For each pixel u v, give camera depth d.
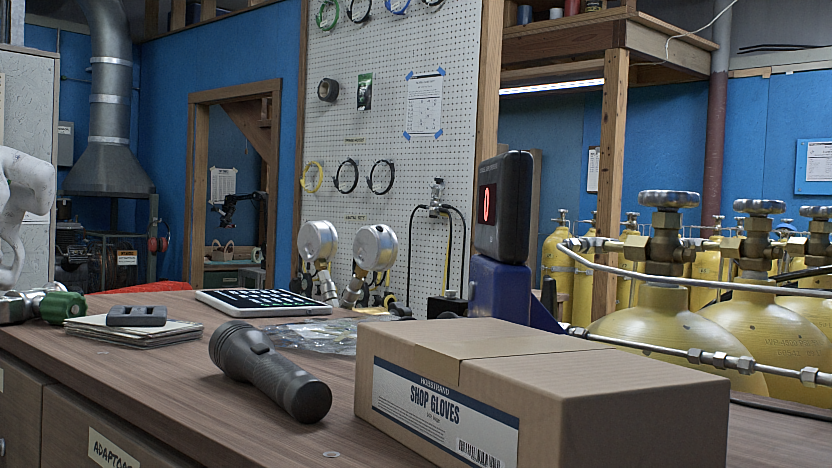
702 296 3.864
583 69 3.885
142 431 0.554
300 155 3.875
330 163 3.717
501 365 0.390
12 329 0.773
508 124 5.546
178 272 4.890
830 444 0.496
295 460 0.419
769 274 3.642
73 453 0.614
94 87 4.741
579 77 4.238
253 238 6.122
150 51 5.227
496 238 0.606
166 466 0.491
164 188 5.050
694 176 4.499
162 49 5.089
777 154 4.152
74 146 5.102
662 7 4.819
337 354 0.720
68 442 0.623
